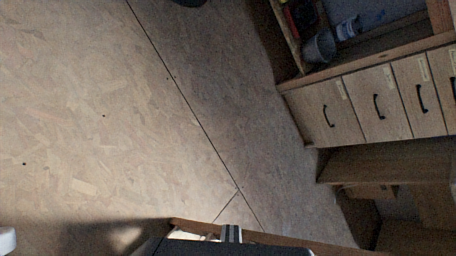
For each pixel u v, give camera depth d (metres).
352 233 2.136
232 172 1.339
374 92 1.339
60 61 0.880
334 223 1.962
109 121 0.963
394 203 2.373
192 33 1.271
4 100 0.771
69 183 0.856
